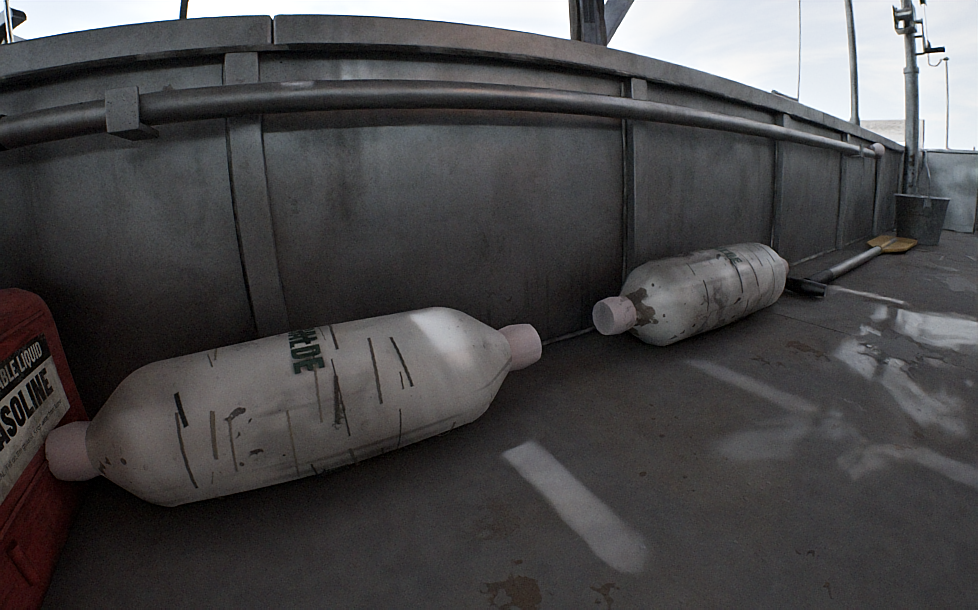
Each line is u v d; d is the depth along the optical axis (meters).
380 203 0.458
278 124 0.387
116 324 0.336
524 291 0.574
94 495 0.257
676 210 0.702
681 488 0.293
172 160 0.341
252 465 0.258
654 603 0.197
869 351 0.468
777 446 0.322
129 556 0.206
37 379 0.218
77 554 0.192
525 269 0.568
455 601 0.210
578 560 0.238
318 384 0.288
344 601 0.206
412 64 0.442
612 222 0.631
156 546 0.222
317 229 0.429
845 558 0.192
